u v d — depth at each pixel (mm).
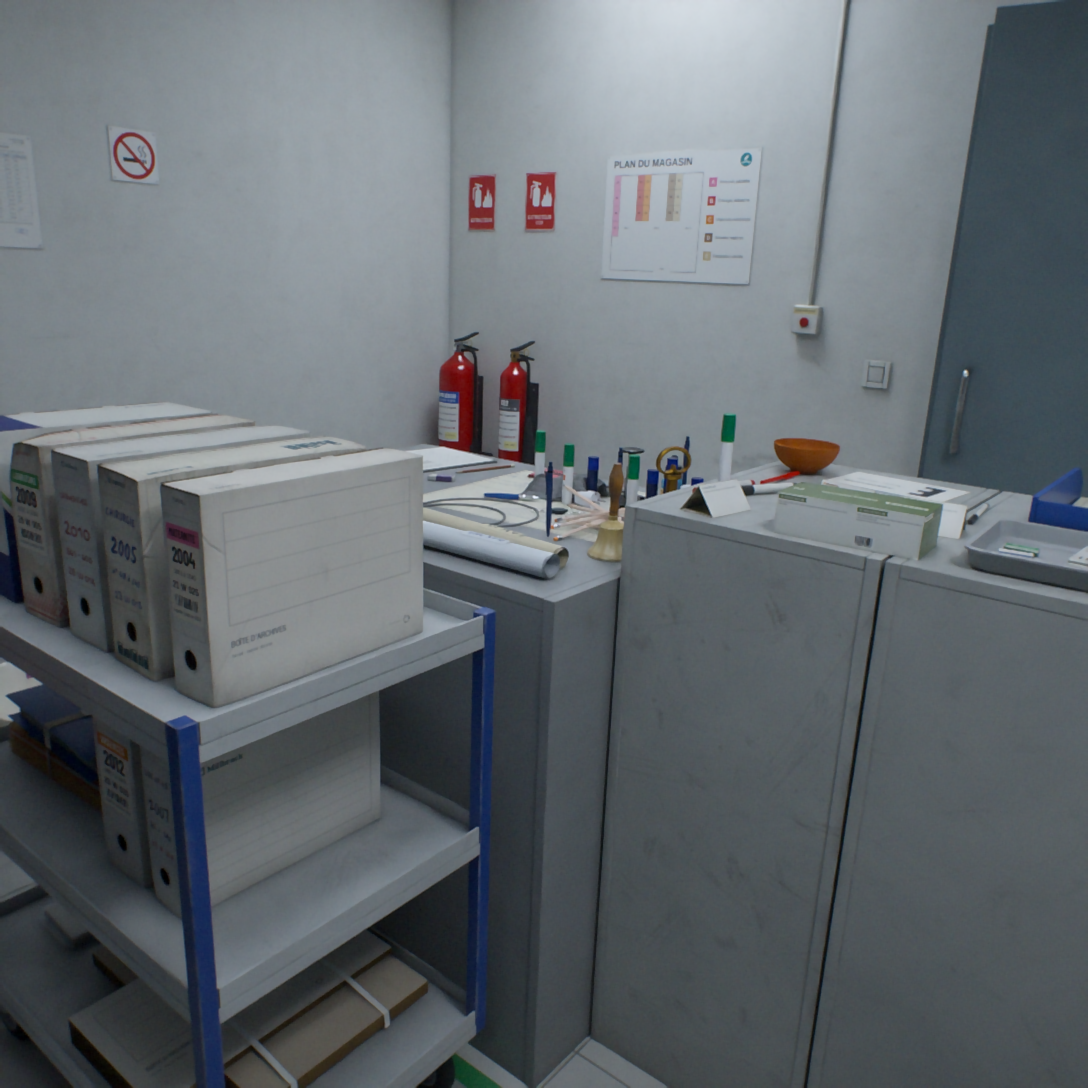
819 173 2861
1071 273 2361
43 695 1630
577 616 1413
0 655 1244
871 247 2808
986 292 2468
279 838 1332
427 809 1516
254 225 3150
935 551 1253
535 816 1473
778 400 3092
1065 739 1109
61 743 1544
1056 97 2295
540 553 1447
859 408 2928
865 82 2726
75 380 2795
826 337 2949
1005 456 2534
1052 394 2443
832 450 1687
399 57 3470
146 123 2801
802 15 2800
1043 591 1102
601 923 1653
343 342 3542
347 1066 1442
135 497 1082
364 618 1235
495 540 1503
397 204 3606
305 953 1187
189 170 2935
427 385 3931
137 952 1153
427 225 3747
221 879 1267
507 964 1593
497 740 1497
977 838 1199
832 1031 1397
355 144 3398
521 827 1502
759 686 1357
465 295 3863
